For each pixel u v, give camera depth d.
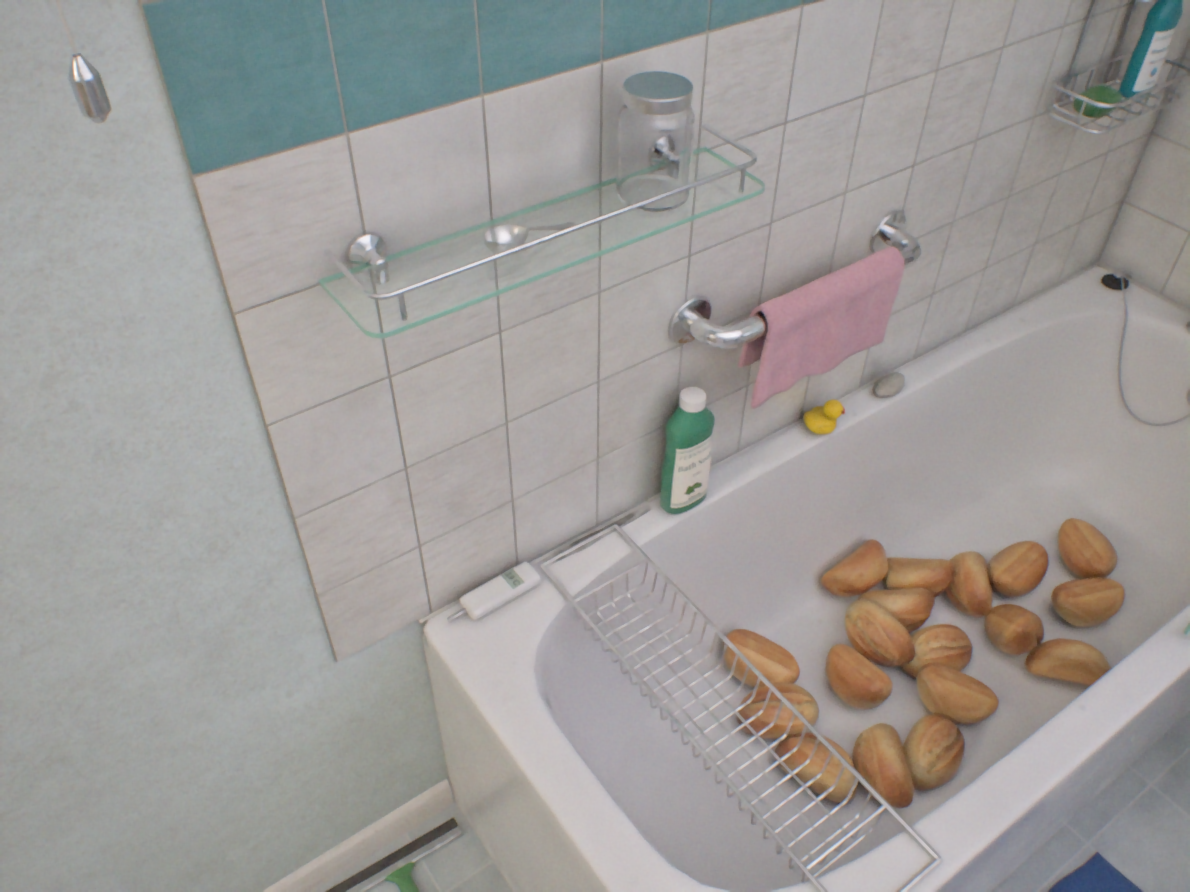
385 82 0.961
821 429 1.767
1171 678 1.424
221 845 1.523
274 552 1.239
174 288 0.961
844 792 1.695
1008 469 2.262
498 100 1.048
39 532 1.026
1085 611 1.953
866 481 1.969
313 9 0.880
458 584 1.489
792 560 1.949
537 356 1.308
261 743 1.439
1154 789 1.890
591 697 1.696
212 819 1.473
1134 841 1.815
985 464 2.221
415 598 1.446
